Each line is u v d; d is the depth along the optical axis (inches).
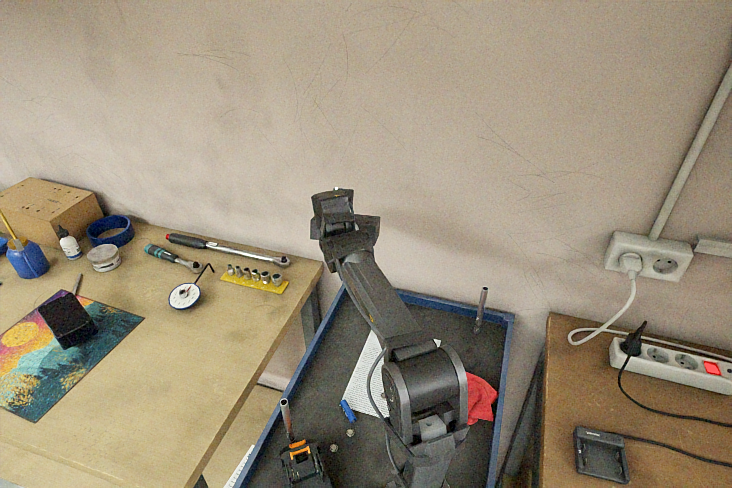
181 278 48.65
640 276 39.00
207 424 35.83
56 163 55.08
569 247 39.51
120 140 49.36
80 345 41.97
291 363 64.64
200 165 47.76
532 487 38.87
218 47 39.04
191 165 48.18
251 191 47.62
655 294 39.57
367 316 23.16
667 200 33.94
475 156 37.33
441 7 31.72
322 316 56.13
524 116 34.23
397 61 34.84
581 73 31.37
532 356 48.62
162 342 42.11
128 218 54.49
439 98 35.47
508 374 51.48
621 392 37.38
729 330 39.37
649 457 33.36
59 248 52.63
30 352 41.50
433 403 20.69
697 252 36.21
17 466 61.30
